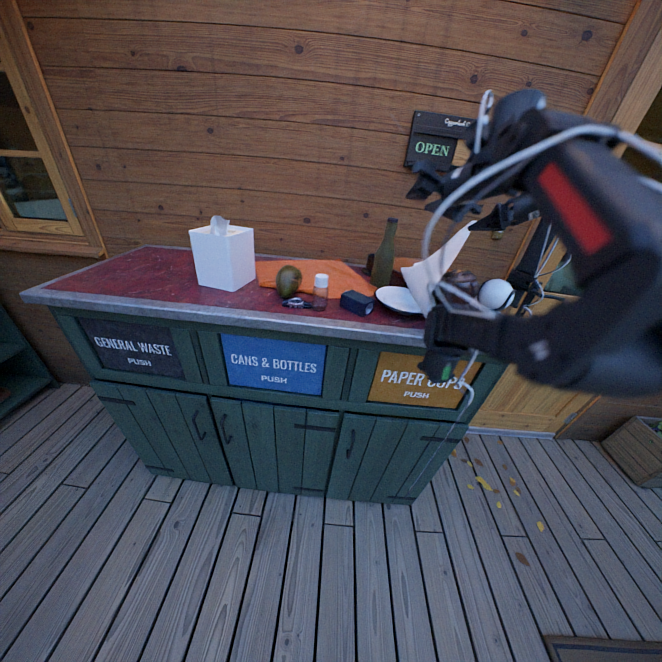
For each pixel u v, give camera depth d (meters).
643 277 0.121
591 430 1.576
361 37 0.649
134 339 0.710
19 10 0.634
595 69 0.643
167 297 0.638
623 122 0.700
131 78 0.720
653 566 1.029
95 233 0.998
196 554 0.961
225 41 0.666
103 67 0.706
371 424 0.821
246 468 1.055
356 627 0.843
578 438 1.632
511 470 1.405
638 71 0.633
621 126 0.706
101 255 1.029
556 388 0.190
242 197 0.914
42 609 0.769
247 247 0.703
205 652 0.745
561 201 0.198
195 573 0.910
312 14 0.626
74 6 0.629
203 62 0.694
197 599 0.849
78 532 0.963
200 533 1.024
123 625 0.769
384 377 0.732
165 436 0.957
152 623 0.785
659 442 1.266
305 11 0.624
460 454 1.475
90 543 0.939
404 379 0.732
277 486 1.137
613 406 1.432
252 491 1.198
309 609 0.862
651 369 0.154
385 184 0.862
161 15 0.637
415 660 0.772
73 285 0.649
